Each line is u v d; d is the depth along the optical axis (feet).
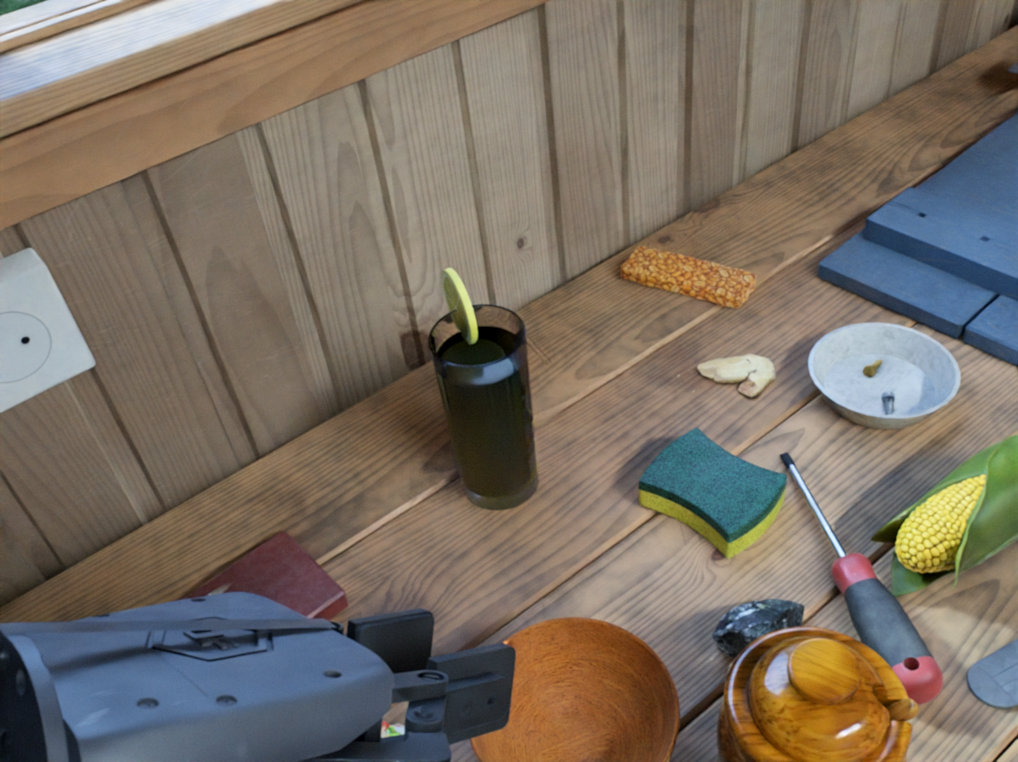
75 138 1.973
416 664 1.313
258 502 2.526
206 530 2.473
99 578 2.394
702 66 3.079
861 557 2.120
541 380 2.759
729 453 2.362
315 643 1.035
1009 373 2.593
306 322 2.627
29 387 2.092
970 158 3.262
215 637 1.023
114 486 2.471
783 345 2.767
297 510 2.492
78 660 0.923
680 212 3.413
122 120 2.014
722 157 3.371
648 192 3.216
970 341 2.674
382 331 2.783
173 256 2.288
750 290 2.929
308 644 1.030
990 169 3.202
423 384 2.797
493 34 2.520
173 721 0.842
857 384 2.602
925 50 3.846
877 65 3.688
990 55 3.900
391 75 2.390
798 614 2.055
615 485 2.448
